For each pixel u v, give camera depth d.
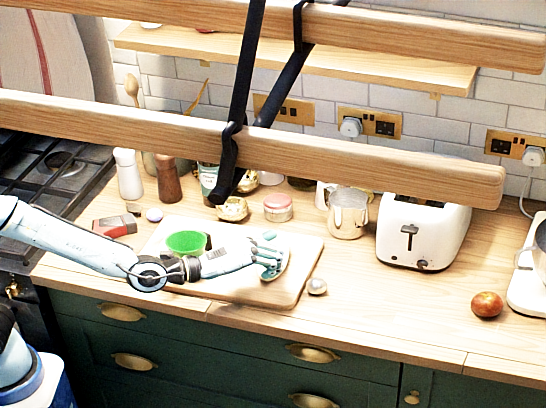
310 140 0.643
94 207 2.511
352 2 2.236
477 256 2.331
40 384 2.391
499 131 2.361
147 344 2.455
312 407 2.389
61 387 2.445
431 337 2.135
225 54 2.185
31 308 2.440
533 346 2.104
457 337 2.133
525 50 0.679
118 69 2.600
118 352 2.543
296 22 0.713
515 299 2.172
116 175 2.612
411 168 0.624
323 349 2.240
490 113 2.337
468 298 2.224
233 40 2.226
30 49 0.999
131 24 2.301
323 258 2.342
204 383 2.522
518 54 0.683
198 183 2.576
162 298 2.252
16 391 2.327
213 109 2.601
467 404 2.250
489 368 2.060
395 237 2.239
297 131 2.567
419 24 0.693
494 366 2.064
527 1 2.101
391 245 2.261
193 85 2.562
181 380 2.546
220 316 2.208
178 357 2.471
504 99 2.296
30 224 1.978
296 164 0.651
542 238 2.202
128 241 2.407
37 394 2.374
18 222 1.963
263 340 2.292
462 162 0.621
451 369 2.095
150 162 2.562
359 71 2.110
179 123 0.663
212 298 2.248
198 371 2.490
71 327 2.509
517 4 2.114
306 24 0.720
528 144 2.360
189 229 2.253
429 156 0.627
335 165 0.641
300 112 2.510
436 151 2.472
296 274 2.272
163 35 2.255
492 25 2.165
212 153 0.668
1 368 2.280
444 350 2.105
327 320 2.185
